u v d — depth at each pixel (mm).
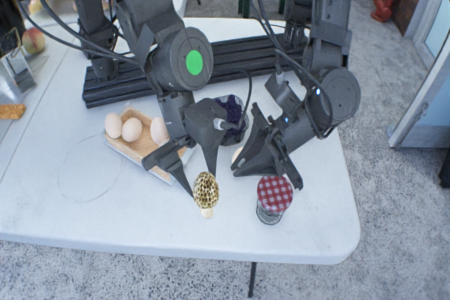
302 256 495
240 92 704
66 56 808
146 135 620
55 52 824
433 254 1231
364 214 1351
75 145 620
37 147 620
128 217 527
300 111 398
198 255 521
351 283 1180
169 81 305
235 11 2361
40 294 1155
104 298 1156
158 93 351
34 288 1168
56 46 842
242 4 2271
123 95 679
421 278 1175
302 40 759
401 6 2216
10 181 572
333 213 528
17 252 1253
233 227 515
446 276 1170
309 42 396
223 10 2371
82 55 805
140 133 603
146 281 1196
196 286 1184
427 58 2003
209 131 311
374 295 1149
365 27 2283
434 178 1461
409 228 1306
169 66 283
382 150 1562
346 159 1527
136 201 544
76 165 591
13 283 1174
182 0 971
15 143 629
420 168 1497
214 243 499
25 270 1209
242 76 724
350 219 521
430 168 1497
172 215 528
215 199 437
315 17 397
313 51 386
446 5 1650
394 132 1518
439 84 1175
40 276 1197
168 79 303
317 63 389
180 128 372
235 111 609
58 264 1229
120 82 673
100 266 1228
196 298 1159
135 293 1169
